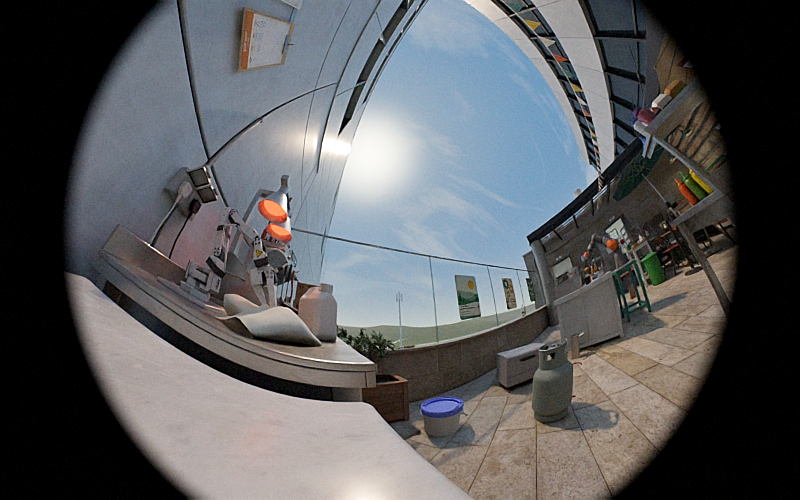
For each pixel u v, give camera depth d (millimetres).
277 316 174
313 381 105
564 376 298
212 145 213
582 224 3400
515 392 716
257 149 549
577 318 920
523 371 850
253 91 266
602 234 2456
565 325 1049
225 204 429
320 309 357
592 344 550
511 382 828
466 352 1648
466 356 1615
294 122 851
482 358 1670
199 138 138
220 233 221
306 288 1096
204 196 229
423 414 594
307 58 429
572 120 4571
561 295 1276
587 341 639
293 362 108
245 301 214
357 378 128
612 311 473
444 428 467
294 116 797
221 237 220
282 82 409
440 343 1611
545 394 313
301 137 1145
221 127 215
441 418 516
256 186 687
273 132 636
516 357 968
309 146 1504
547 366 440
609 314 499
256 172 634
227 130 256
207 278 168
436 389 1242
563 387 256
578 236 3556
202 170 172
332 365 126
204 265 290
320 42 388
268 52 161
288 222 705
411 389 1171
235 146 354
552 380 338
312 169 2062
